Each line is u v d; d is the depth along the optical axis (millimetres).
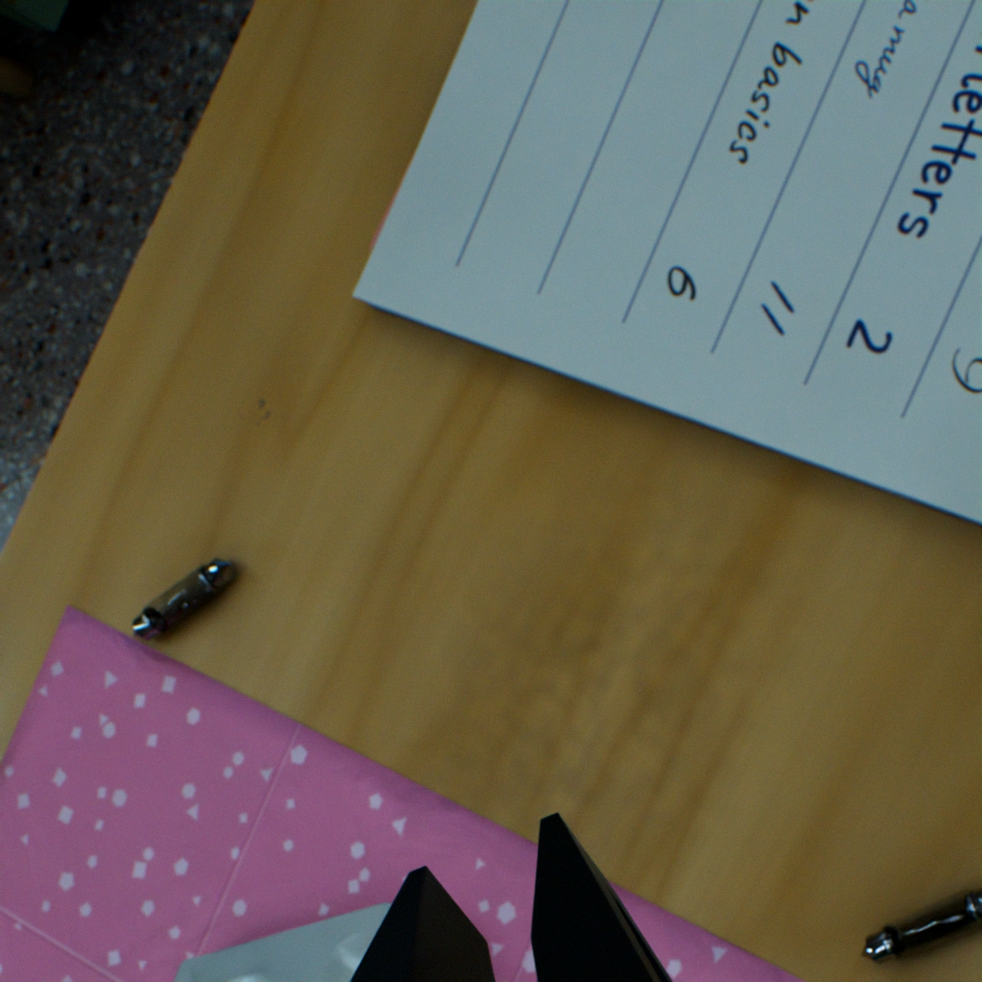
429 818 551
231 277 596
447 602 555
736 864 511
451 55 570
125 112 1855
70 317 1863
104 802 600
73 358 1857
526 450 548
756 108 517
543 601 542
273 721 576
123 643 602
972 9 495
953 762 489
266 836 573
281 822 572
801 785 505
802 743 506
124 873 594
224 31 1814
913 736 494
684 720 521
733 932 510
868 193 502
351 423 573
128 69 1858
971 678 489
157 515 601
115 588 605
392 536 564
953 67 495
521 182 546
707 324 518
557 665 538
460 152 555
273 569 581
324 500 575
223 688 584
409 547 561
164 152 1831
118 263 1844
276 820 572
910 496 491
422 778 553
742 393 512
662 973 174
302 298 585
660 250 526
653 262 526
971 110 492
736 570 518
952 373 489
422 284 556
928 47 499
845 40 508
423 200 559
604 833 528
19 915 610
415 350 566
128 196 1845
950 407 488
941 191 494
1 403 1890
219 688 585
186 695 590
